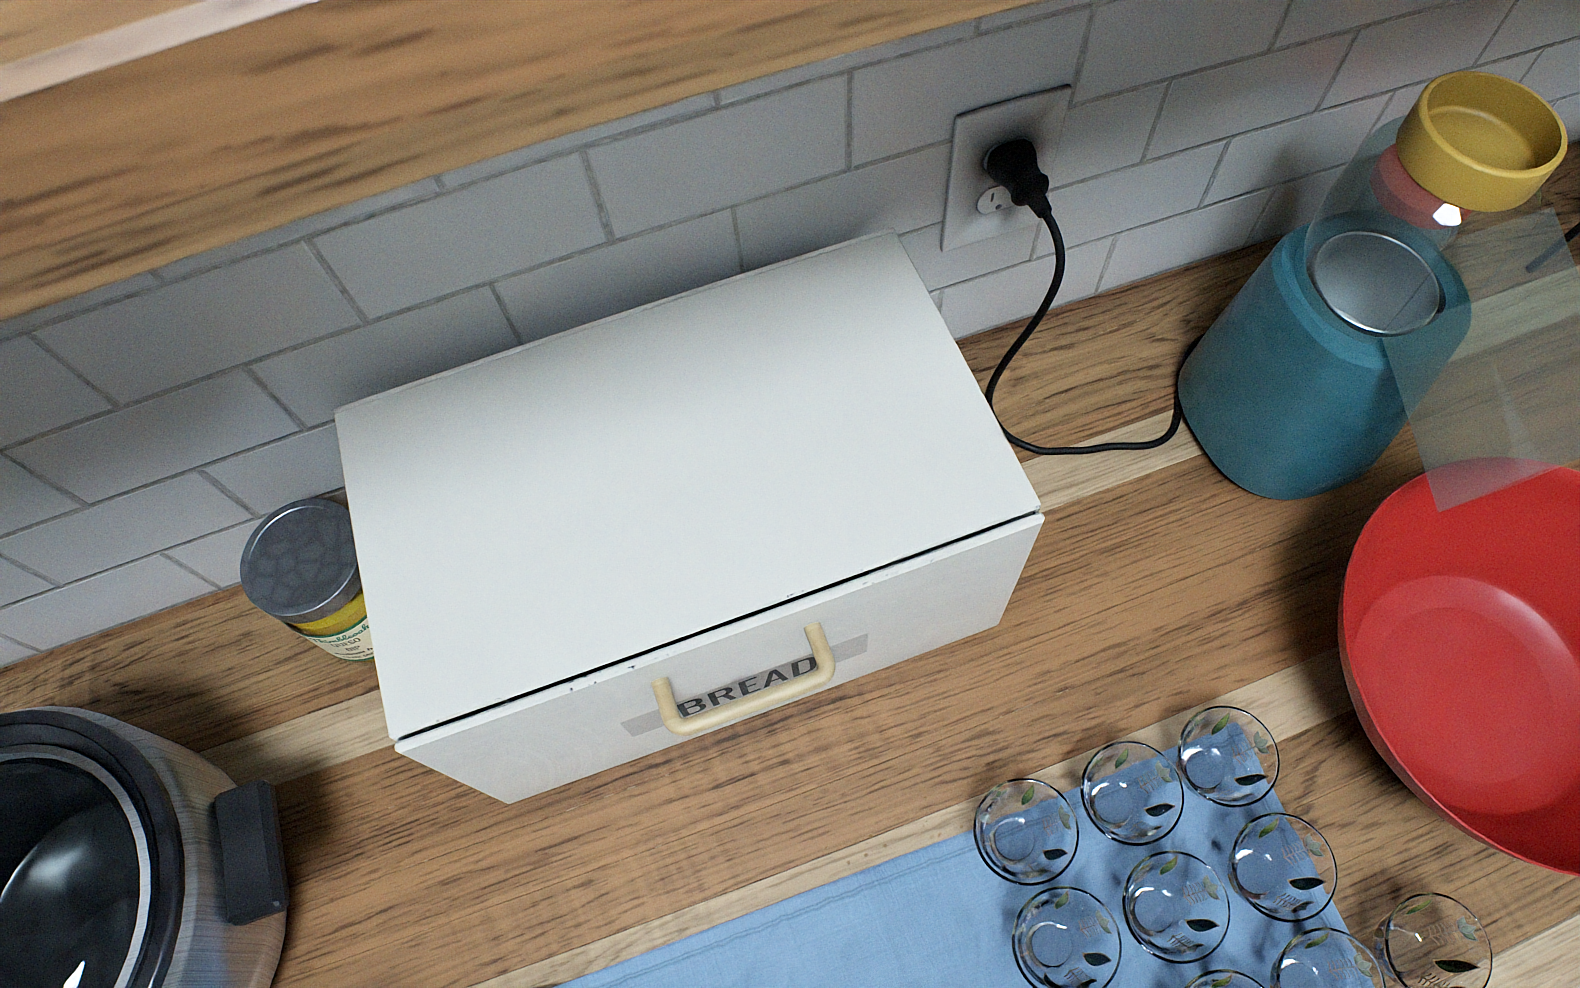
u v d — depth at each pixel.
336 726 0.683
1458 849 0.614
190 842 0.514
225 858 0.536
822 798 0.650
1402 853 0.615
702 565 0.520
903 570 0.517
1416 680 0.650
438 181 0.483
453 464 0.553
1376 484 0.731
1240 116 0.668
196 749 0.680
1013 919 0.610
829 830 0.640
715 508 0.534
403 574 0.525
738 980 0.601
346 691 0.695
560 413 0.565
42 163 0.134
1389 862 0.613
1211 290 0.816
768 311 0.590
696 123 0.511
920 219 0.648
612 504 0.538
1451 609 0.670
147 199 0.145
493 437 0.560
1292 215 0.814
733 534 0.527
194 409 0.556
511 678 0.497
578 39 0.150
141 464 0.579
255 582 0.606
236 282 0.490
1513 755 0.624
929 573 0.533
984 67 0.547
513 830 0.648
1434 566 0.669
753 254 0.621
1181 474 0.742
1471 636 0.661
